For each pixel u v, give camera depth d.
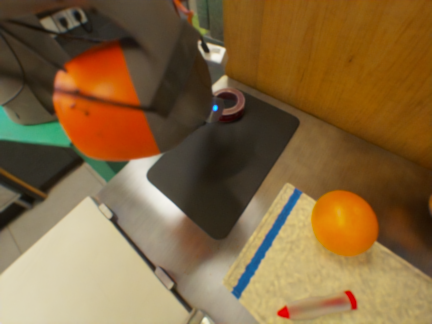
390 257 0.342
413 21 0.315
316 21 0.401
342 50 0.404
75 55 1.236
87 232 0.379
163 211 0.416
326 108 0.508
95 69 0.182
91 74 0.181
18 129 0.517
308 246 0.360
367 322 0.297
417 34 0.322
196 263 0.359
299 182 0.435
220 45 0.628
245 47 0.549
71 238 0.375
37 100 0.492
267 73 0.557
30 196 1.485
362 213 0.293
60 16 1.100
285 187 0.426
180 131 0.224
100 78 0.181
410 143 0.431
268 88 0.588
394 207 0.393
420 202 0.396
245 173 0.450
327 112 0.513
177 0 1.778
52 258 0.357
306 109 0.549
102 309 0.311
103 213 0.400
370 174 0.435
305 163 0.460
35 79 0.078
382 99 0.413
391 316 0.299
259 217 0.398
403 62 0.355
